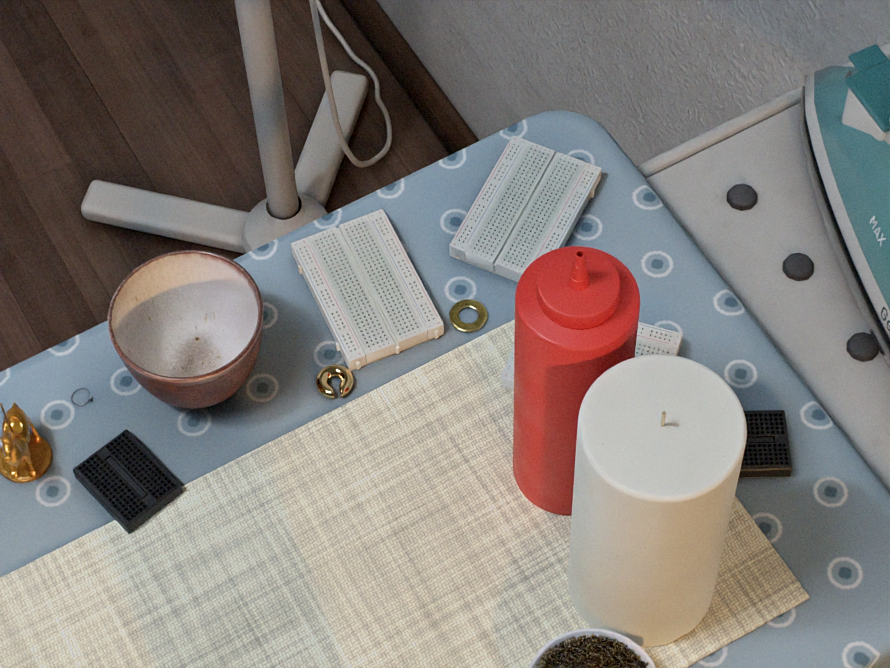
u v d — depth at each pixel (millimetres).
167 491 995
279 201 2051
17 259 2159
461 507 996
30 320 2116
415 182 1106
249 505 1000
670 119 1668
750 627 958
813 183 1113
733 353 1042
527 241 1071
